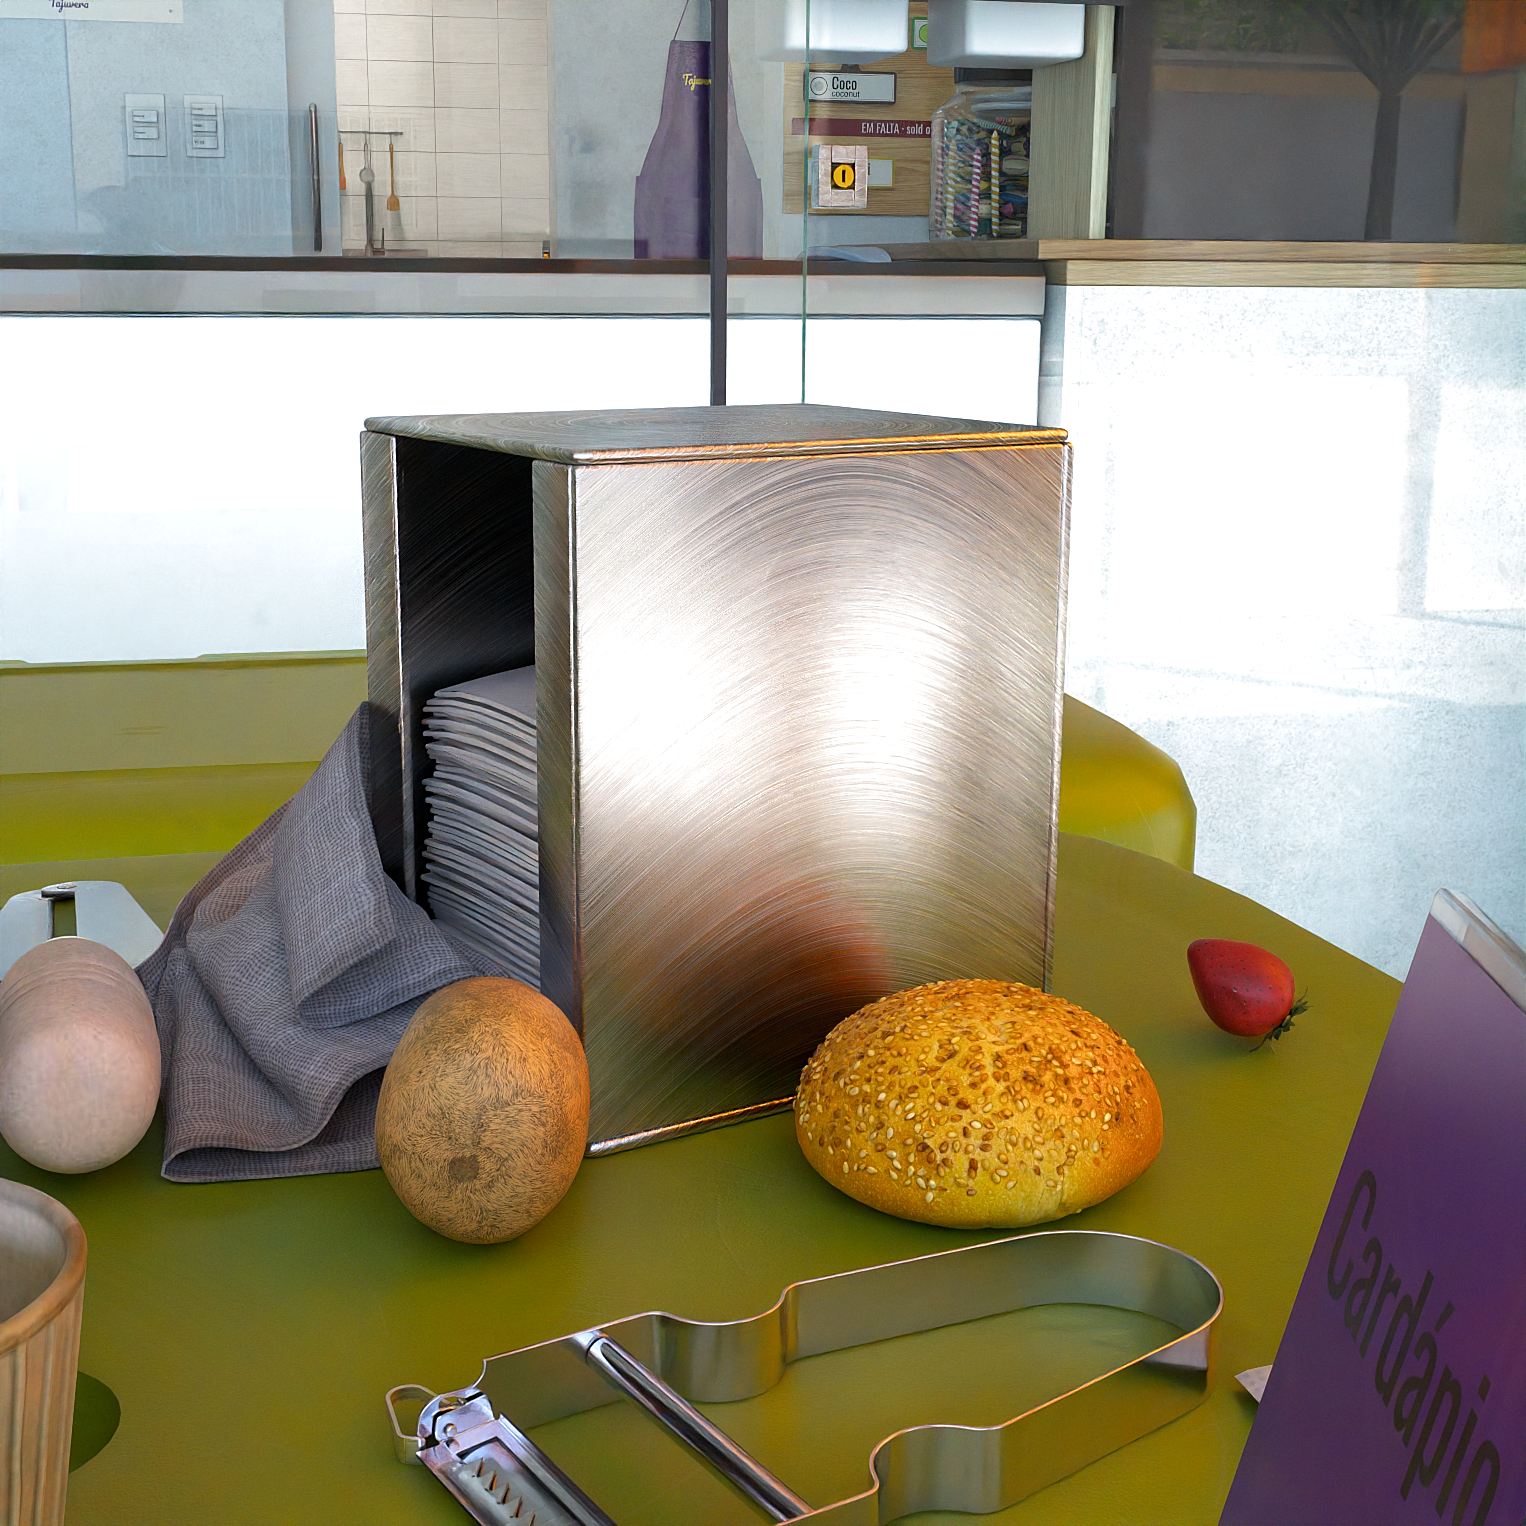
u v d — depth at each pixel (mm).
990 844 486
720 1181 434
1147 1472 330
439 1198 388
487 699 482
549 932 443
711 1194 428
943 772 474
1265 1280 393
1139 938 594
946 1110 404
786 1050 465
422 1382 355
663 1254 402
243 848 577
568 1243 406
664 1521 316
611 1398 348
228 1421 342
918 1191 404
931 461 456
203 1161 438
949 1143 402
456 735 494
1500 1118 213
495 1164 385
